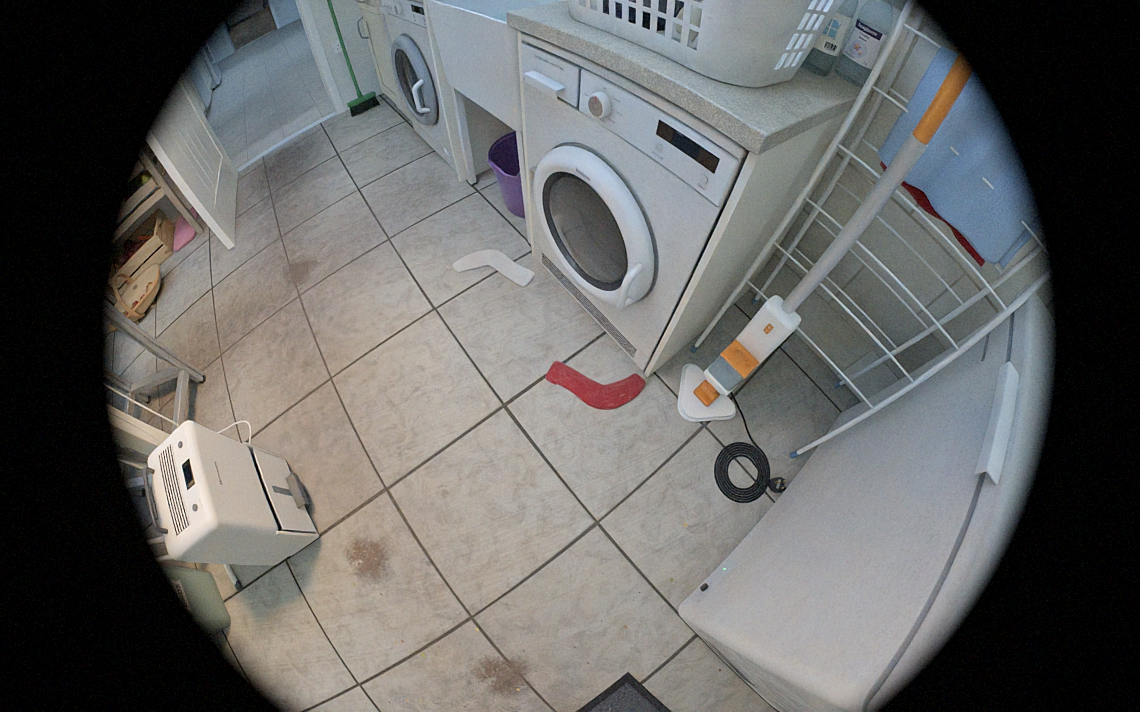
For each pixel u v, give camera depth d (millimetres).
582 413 1173
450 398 1172
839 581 454
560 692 776
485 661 809
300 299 1318
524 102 877
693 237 699
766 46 424
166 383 1087
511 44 761
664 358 1190
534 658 823
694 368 1229
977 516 282
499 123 1540
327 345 1233
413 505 1008
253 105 2253
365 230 1502
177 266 1394
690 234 701
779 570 647
